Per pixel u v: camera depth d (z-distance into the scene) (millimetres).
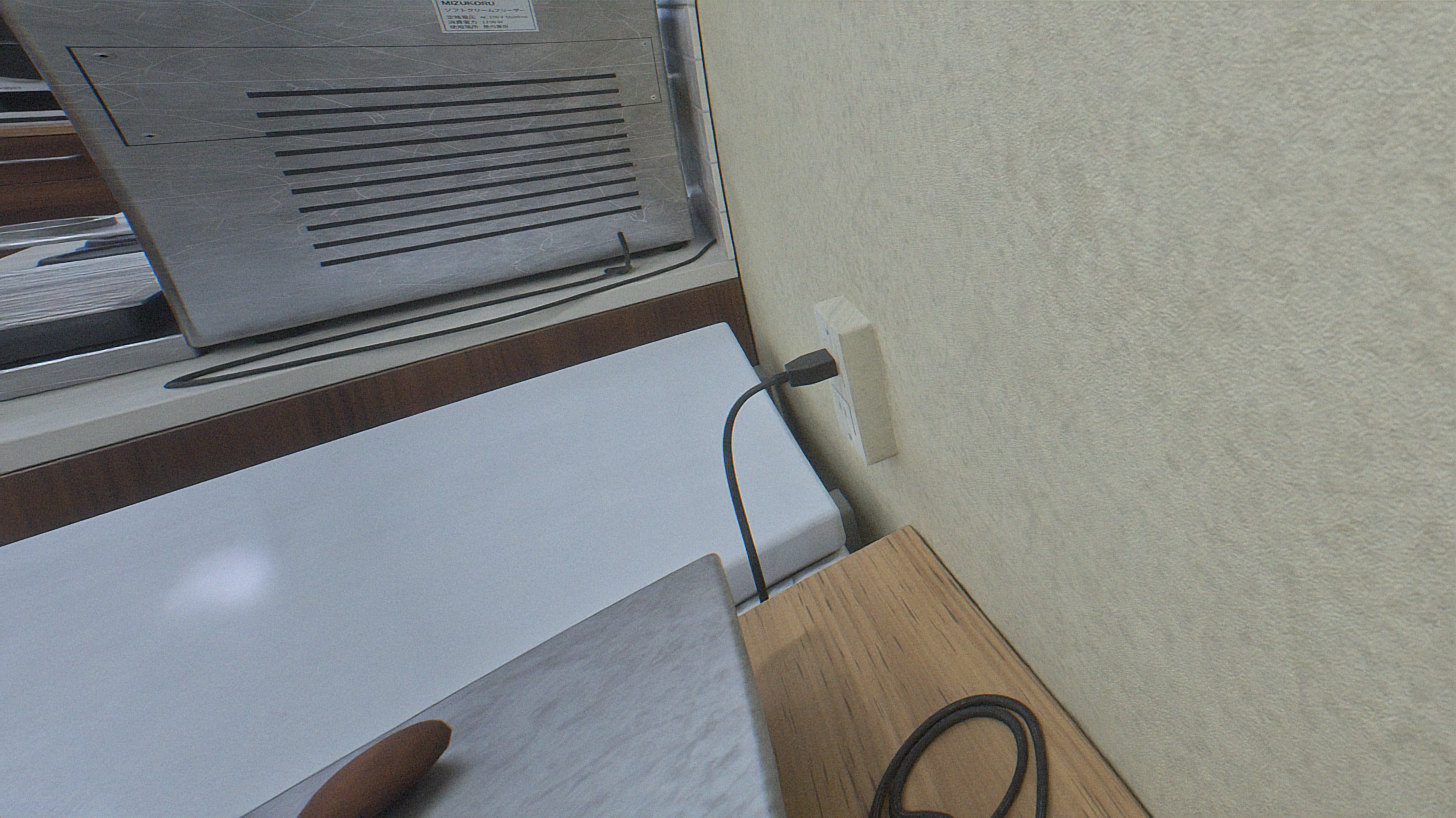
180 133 678
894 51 370
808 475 571
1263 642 238
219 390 657
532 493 547
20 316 691
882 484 570
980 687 389
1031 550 364
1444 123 161
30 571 541
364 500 559
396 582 481
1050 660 383
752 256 834
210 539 543
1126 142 240
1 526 621
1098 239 260
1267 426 216
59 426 625
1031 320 308
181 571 519
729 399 677
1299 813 241
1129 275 251
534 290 821
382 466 595
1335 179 184
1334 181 185
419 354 721
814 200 546
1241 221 209
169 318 728
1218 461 235
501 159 801
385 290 757
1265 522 225
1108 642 323
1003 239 313
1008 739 359
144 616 489
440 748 275
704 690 289
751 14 626
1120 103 239
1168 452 254
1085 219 264
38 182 2526
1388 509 189
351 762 266
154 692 439
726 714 279
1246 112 201
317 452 622
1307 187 191
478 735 285
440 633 440
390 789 265
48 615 503
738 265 944
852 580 463
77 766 410
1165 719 300
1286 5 186
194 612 485
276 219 711
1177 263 232
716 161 907
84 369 684
